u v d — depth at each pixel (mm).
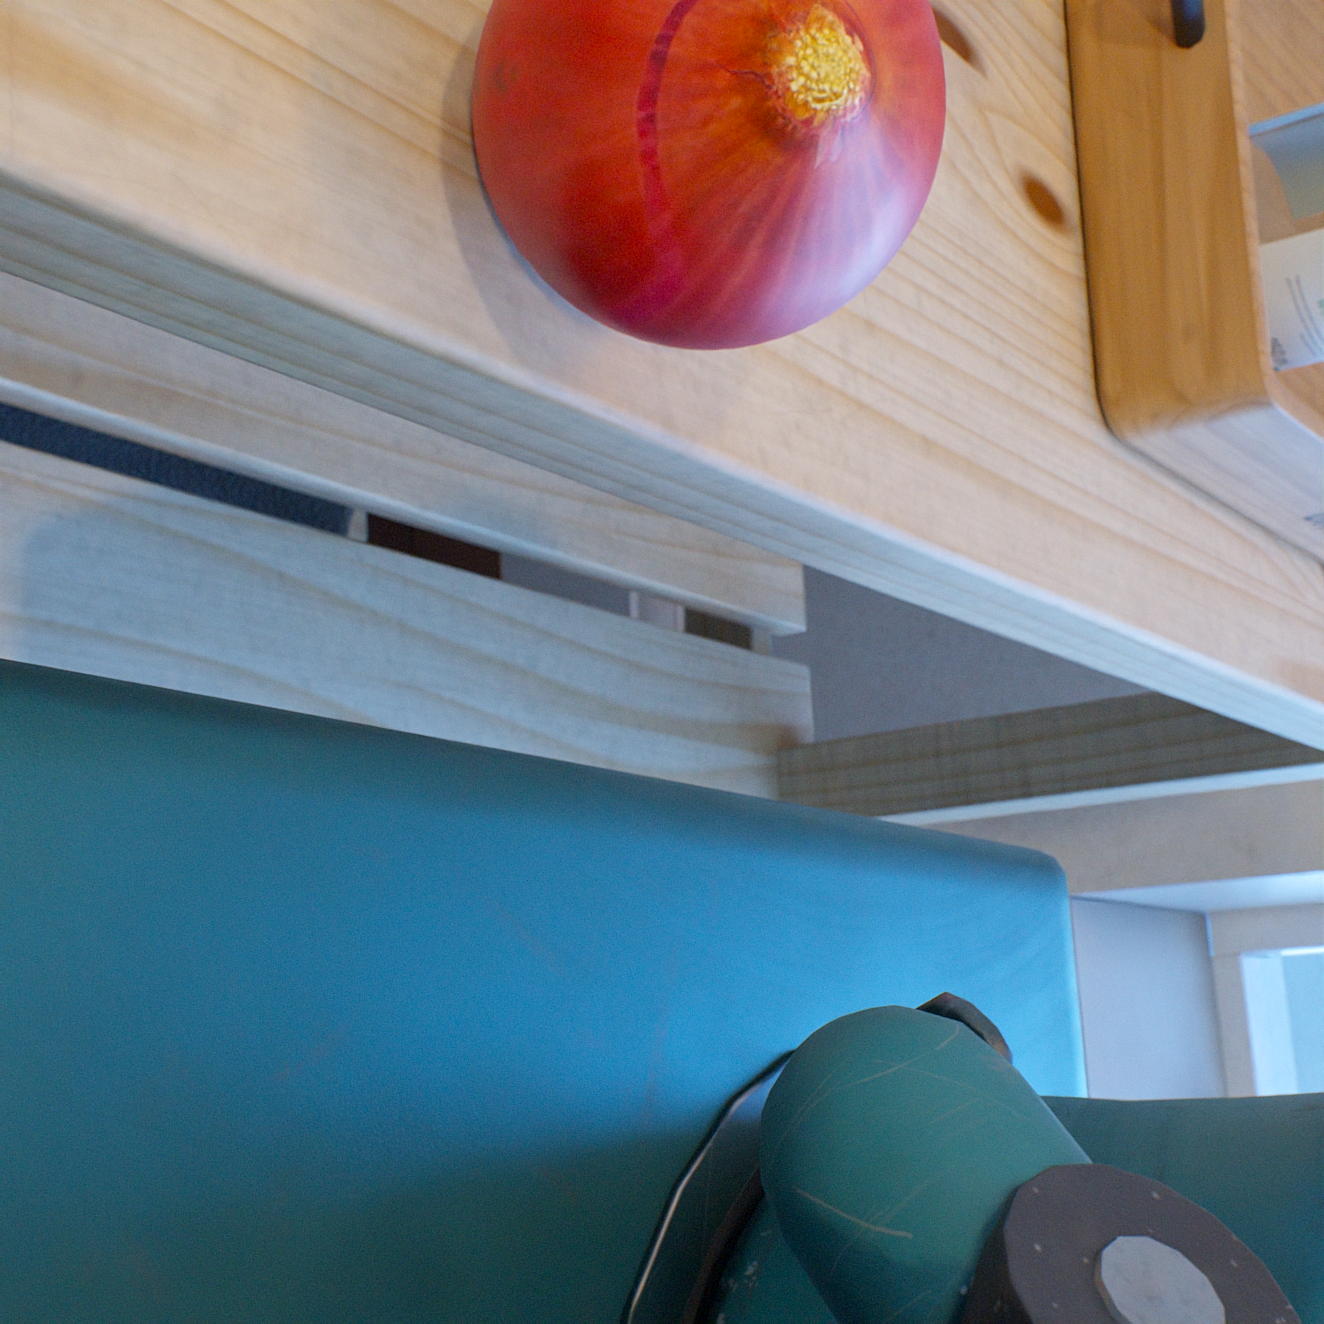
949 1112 134
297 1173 248
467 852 283
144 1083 230
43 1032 220
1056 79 550
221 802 246
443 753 285
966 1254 128
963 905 413
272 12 285
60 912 224
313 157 287
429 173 309
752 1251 310
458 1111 274
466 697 859
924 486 441
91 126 254
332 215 289
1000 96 514
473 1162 275
